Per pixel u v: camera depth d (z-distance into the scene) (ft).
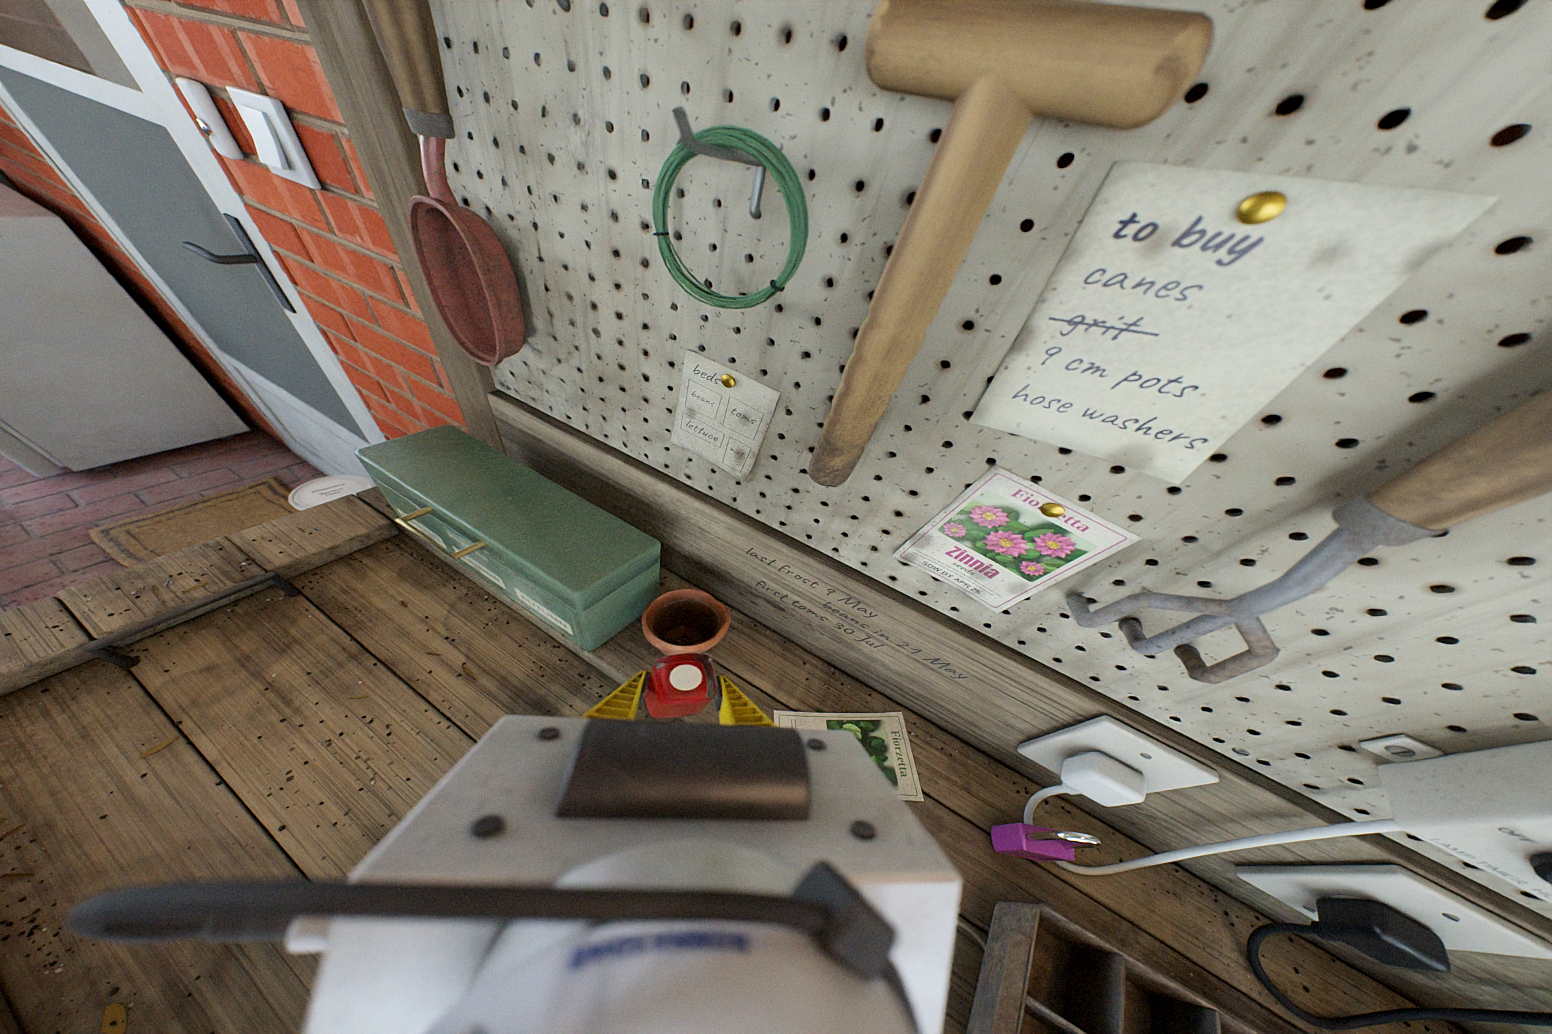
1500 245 0.514
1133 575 0.847
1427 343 0.504
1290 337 0.552
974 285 0.693
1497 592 0.601
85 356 4.294
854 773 0.472
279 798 1.134
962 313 0.725
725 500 1.364
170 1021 0.862
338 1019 0.270
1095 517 0.814
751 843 0.350
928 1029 0.326
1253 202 0.496
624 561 1.267
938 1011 0.328
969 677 1.227
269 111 1.493
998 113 0.489
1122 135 0.525
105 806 1.074
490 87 0.912
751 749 0.415
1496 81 0.397
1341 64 0.429
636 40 0.724
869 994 0.223
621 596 1.360
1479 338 0.485
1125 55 0.418
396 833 0.319
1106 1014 0.911
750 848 0.344
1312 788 0.947
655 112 0.777
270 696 1.302
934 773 1.339
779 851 0.345
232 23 1.391
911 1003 0.255
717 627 1.431
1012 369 0.731
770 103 0.695
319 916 0.182
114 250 3.924
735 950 0.214
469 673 1.436
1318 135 0.459
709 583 1.672
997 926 1.063
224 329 3.750
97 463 4.781
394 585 1.630
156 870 1.008
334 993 0.271
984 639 1.149
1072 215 0.589
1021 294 0.669
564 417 1.547
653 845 0.301
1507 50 0.387
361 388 2.857
